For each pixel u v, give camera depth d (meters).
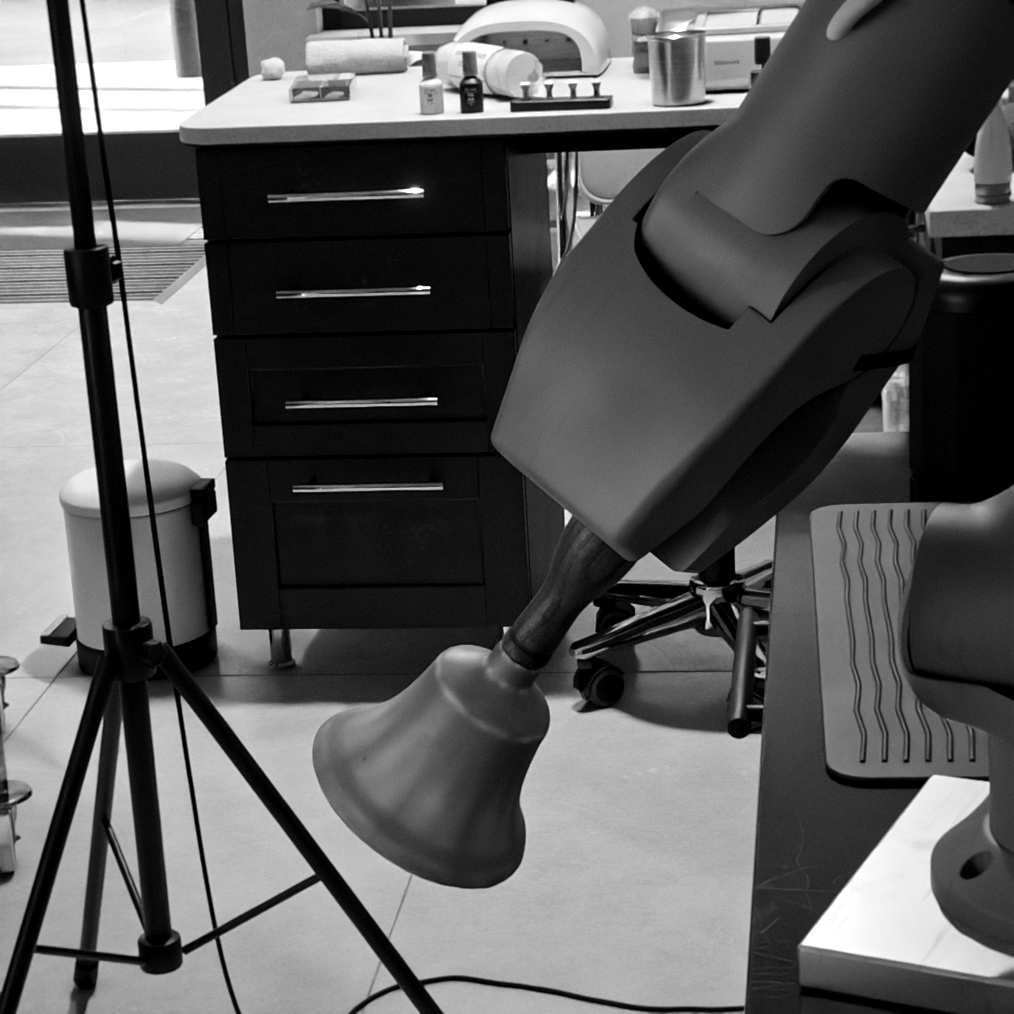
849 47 0.741
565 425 0.776
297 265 3.283
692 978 2.585
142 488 3.441
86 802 3.108
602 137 3.411
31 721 3.380
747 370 0.748
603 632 3.304
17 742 3.311
